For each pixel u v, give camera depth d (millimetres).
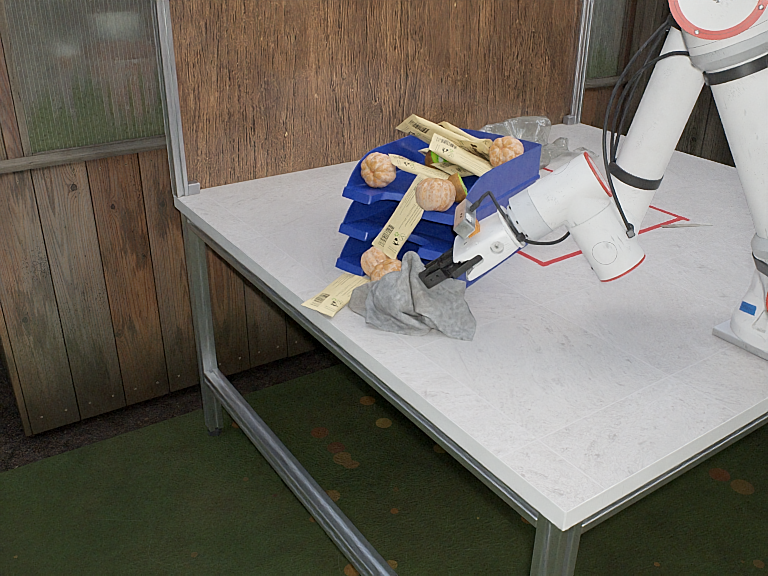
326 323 1275
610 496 910
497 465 955
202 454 2038
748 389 1092
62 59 1803
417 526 1807
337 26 1907
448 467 2004
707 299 1353
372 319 1244
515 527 1807
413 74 2095
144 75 1924
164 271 2129
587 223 1120
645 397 1072
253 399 2275
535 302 1335
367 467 2000
